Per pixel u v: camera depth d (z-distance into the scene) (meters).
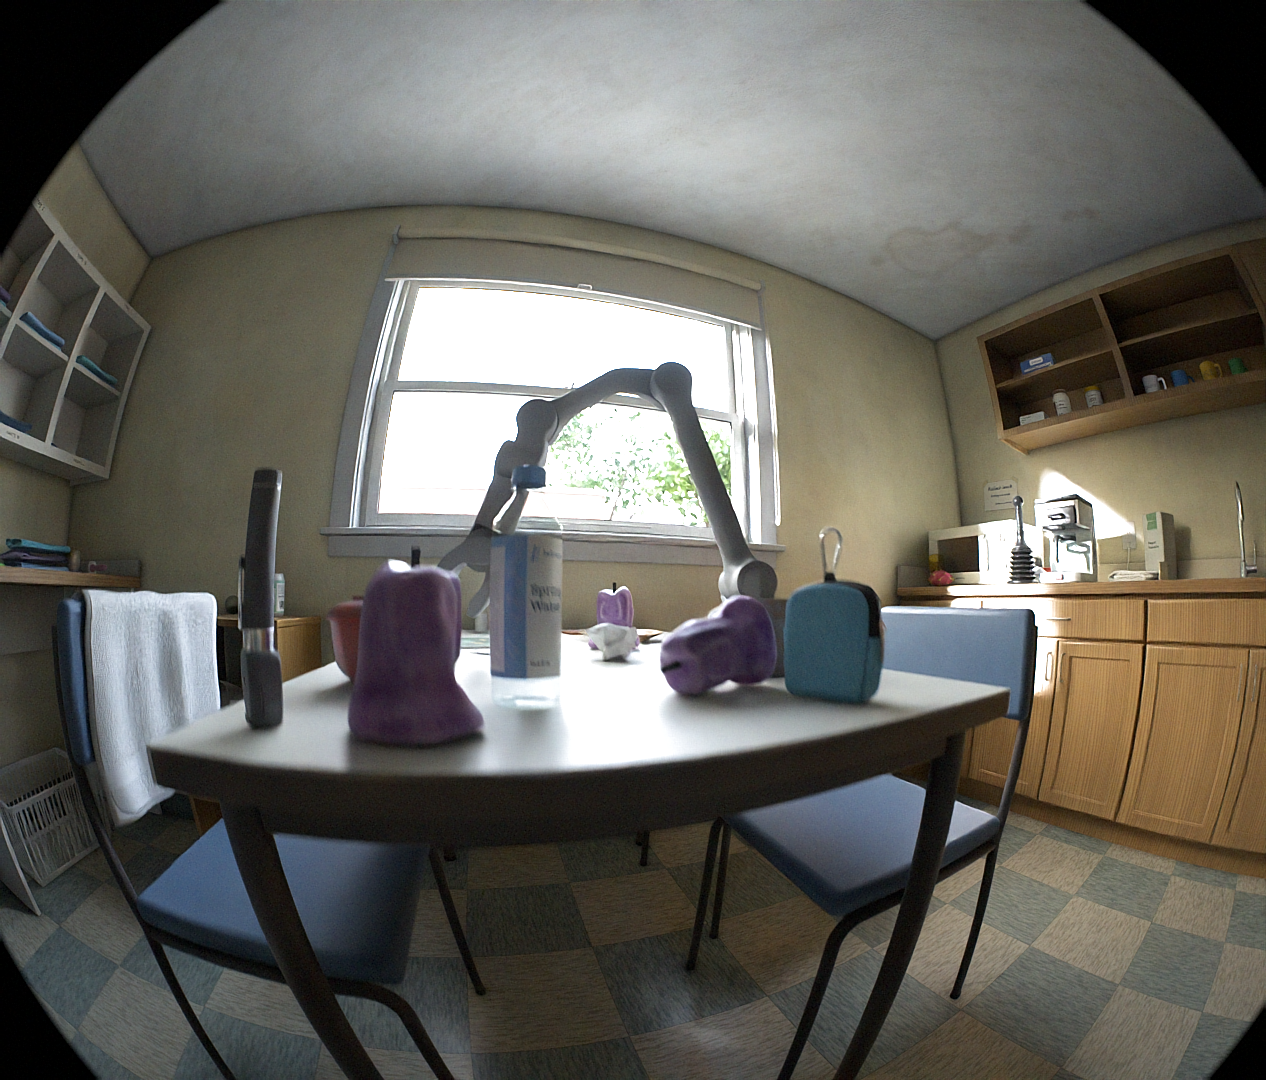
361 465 1.250
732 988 0.738
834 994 0.673
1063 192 0.728
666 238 1.585
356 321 1.195
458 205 1.287
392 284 1.215
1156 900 0.485
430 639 0.261
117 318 0.611
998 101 0.487
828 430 1.827
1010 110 0.497
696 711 0.377
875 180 1.098
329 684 0.401
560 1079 0.473
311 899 0.360
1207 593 0.620
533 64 0.661
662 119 0.948
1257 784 0.319
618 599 0.849
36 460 0.404
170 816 0.890
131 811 0.242
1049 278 1.269
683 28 0.545
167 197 0.478
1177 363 0.789
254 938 0.255
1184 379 0.703
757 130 0.967
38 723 0.458
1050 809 1.155
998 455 1.880
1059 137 0.481
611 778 0.243
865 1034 0.405
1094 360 1.092
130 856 0.565
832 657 0.395
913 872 0.419
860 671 0.375
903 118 0.750
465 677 0.508
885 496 1.937
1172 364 0.817
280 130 0.555
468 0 0.333
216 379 1.003
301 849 0.456
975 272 1.459
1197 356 0.665
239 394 1.050
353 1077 0.187
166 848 0.718
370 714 0.234
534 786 0.228
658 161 1.159
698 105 0.876
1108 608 0.982
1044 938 0.614
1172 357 0.782
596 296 1.583
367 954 0.304
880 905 0.469
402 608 0.250
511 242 1.341
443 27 0.417
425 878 1.089
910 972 0.682
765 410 1.698
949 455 2.140
